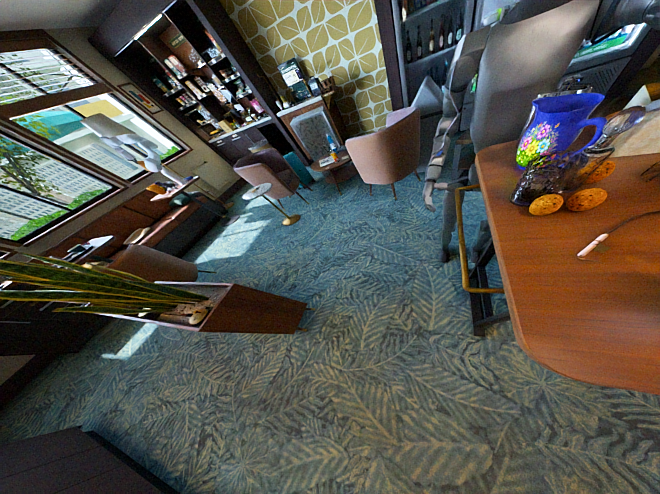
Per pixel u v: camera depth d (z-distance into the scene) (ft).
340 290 4.680
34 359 6.237
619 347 0.624
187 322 2.535
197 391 4.115
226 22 6.716
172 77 8.135
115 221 7.508
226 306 2.451
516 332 0.763
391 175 5.425
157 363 4.988
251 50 7.622
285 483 2.748
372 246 5.325
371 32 6.812
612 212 0.923
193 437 3.537
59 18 6.167
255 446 3.148
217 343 4.800
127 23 6.434
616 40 5.329
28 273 1.632
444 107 1.751
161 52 7.564
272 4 6.451
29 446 3.429
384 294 4.232
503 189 1.247
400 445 2.636
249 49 7.558
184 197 8.751
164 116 9.123
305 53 7.533
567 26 1.094
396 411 2.882
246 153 11.108
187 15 6.812
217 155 11.378
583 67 5.729
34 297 1.657
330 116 8.631
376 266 4.818
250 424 3.383
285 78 8.193
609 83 5.973
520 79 1.310
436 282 4.034
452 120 1.888
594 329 0.671
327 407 3.189
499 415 2.531
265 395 3.624
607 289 0.734
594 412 2.308
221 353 4.564
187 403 4.008
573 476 2.075
